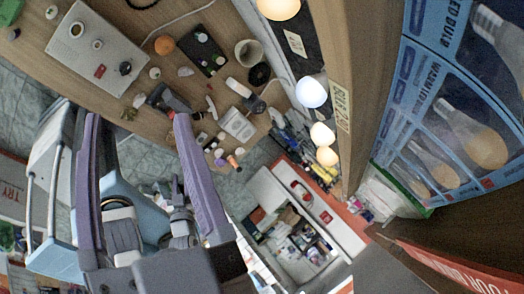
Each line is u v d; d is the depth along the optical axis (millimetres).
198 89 665
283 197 2998
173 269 58
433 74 90
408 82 117
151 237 650
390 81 132
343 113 126
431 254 145
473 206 160
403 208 356
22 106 602
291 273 3888
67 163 667
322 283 2471
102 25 295
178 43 494
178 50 522
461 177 118
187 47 530
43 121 689
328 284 2153
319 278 3026
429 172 168
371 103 132
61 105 751
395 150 212
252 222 4357
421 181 196
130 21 369
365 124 157
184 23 474
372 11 60
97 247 66
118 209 446
